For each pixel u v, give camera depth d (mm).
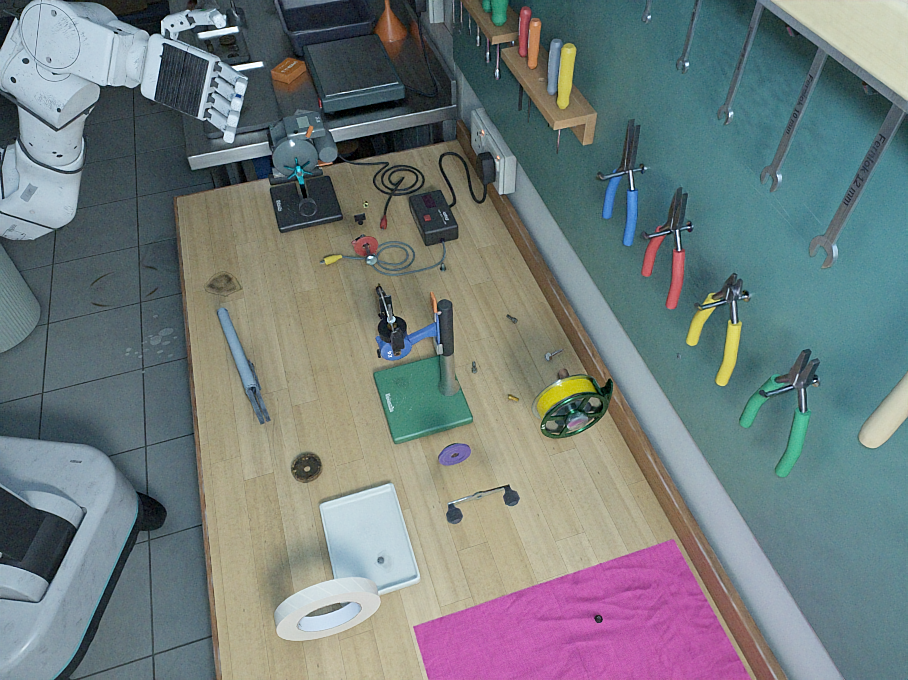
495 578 929
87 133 3020
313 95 1597
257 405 1036
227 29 1774
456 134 1650
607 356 1096
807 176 541
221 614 905
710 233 688
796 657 783
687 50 618
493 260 1322
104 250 2535
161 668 1611
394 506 995
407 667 860
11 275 2170
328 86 1537
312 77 1583
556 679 847
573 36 869
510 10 1037
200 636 1656
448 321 971
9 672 1281
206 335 1213
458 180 1482
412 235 1372
